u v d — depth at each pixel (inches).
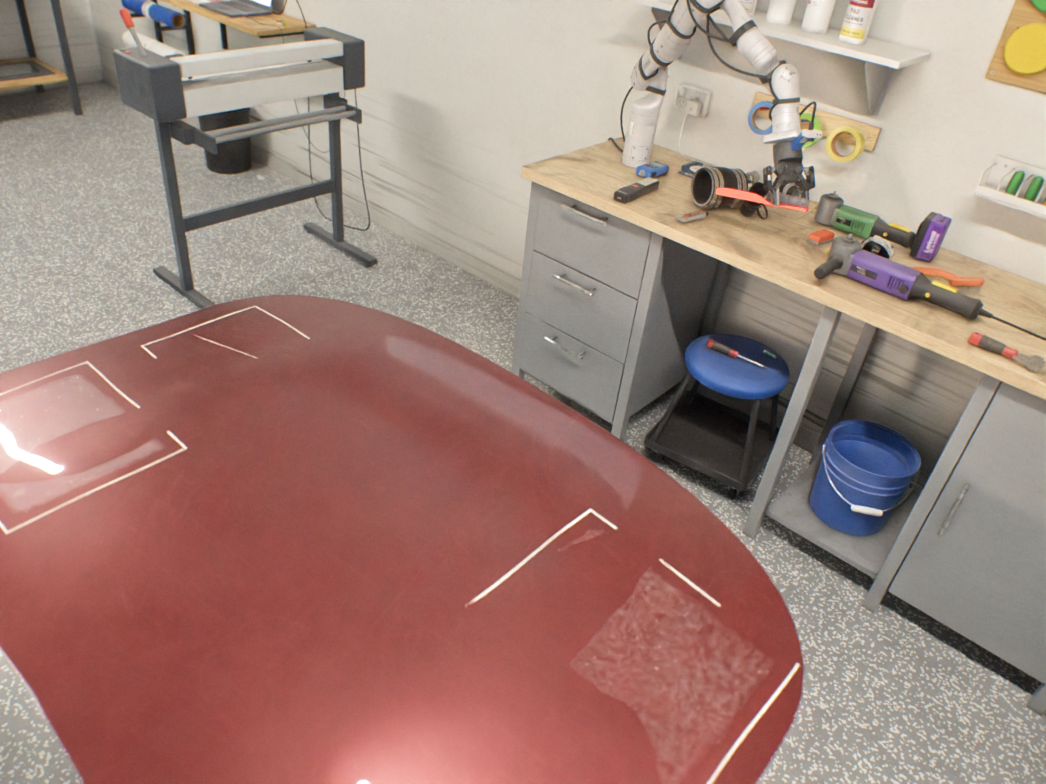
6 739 69.28
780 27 88.41
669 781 37.39
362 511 48.56
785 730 40.50
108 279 135.84
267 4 157.14
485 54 128.07
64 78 195.12
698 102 104.13
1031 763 77.28
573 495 52.01
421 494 50.40
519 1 119.59
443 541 47.35
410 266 150.52
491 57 127.47
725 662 43.20
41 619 40.21
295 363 60.88
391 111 148.67
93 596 41.51
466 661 40.56
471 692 39.12
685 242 87.71
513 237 139.82
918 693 82.92
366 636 41.26
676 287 103.69
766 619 45.96
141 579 42.64
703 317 115.53
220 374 59.23
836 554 92.77
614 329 101.54
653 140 102.26
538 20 118.63
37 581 42.03
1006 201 82.14
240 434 53.40
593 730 38.85
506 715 38.69
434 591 44.22
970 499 78.33
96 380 57.66
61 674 37.87
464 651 41.05
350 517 48.03
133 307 129.33
